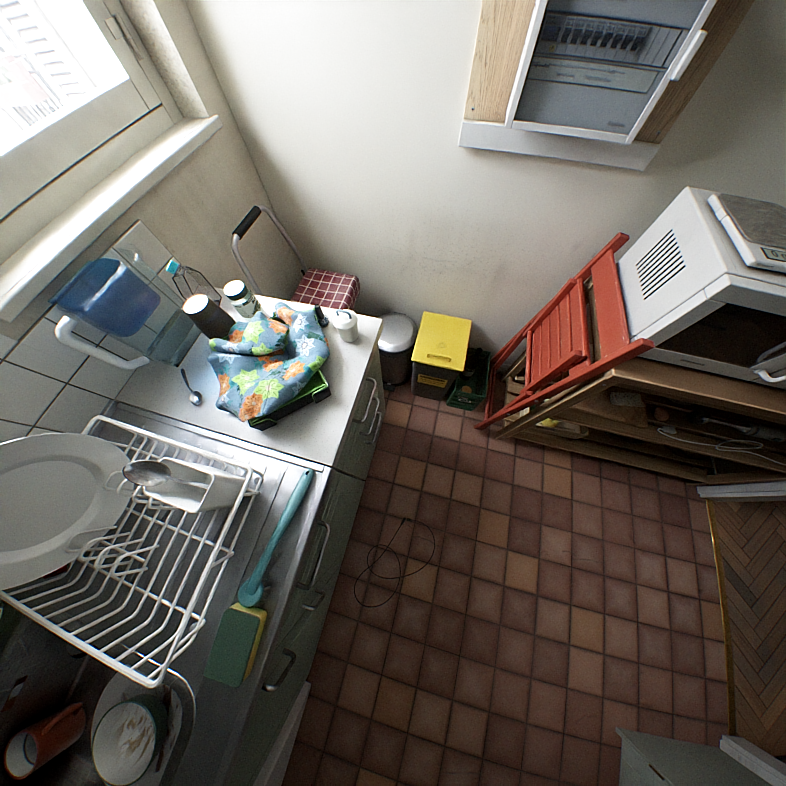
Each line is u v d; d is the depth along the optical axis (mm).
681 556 1113
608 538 1166
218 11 512
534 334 1017
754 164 488
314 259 1135
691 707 885
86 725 457
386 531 1227
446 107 574
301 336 558
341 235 982
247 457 518
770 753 780
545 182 651
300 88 609
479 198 734
